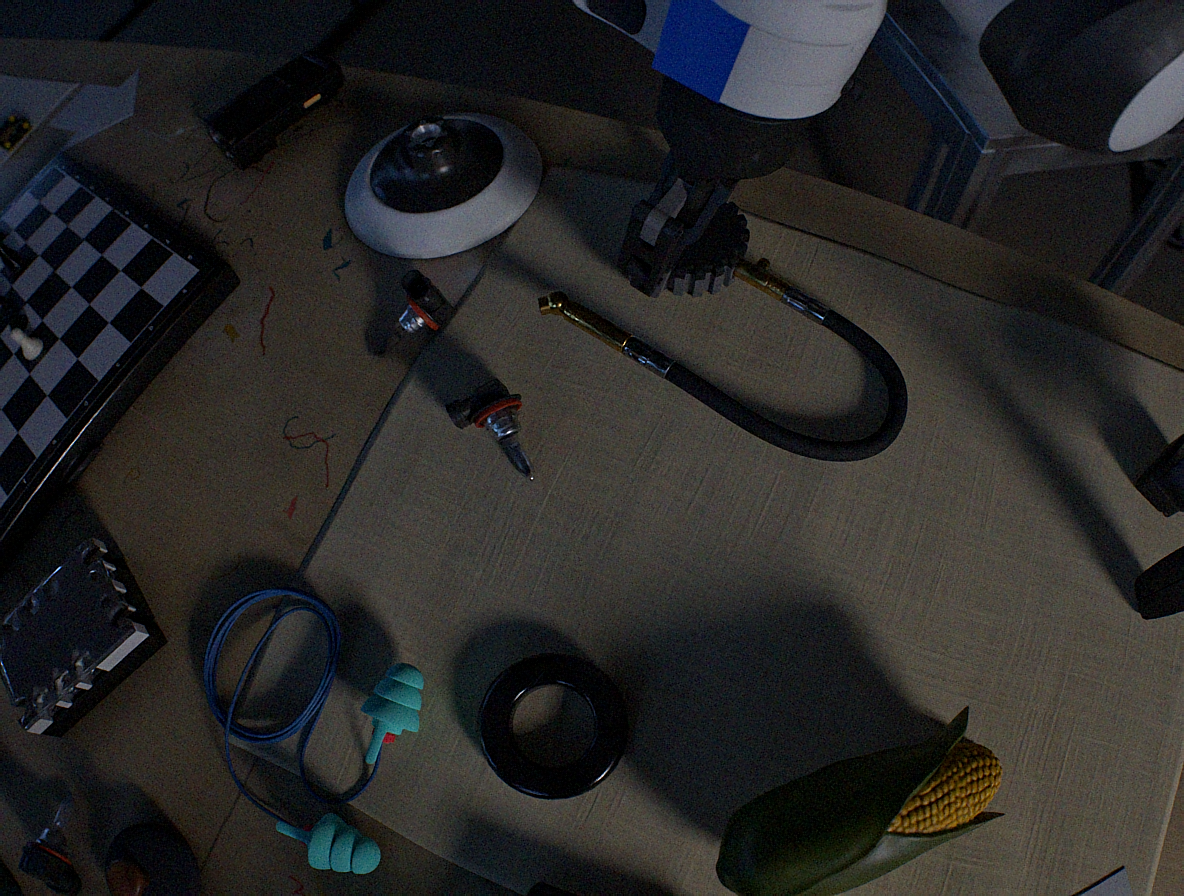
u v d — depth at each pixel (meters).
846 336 0.430
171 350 0.460
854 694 0.352
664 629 0.373
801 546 0.388
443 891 0.319
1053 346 0.433
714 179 0.363
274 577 0.395
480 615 0.381
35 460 0.409
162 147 0.574
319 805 0.339
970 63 0.559
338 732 0.356
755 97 0.285
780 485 0.404
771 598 0.377
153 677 0.371
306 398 0.445
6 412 0.428
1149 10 0.171
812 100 0.287
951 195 0.597
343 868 0.305
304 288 0.484
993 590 0.369
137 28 2.318
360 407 0.440
